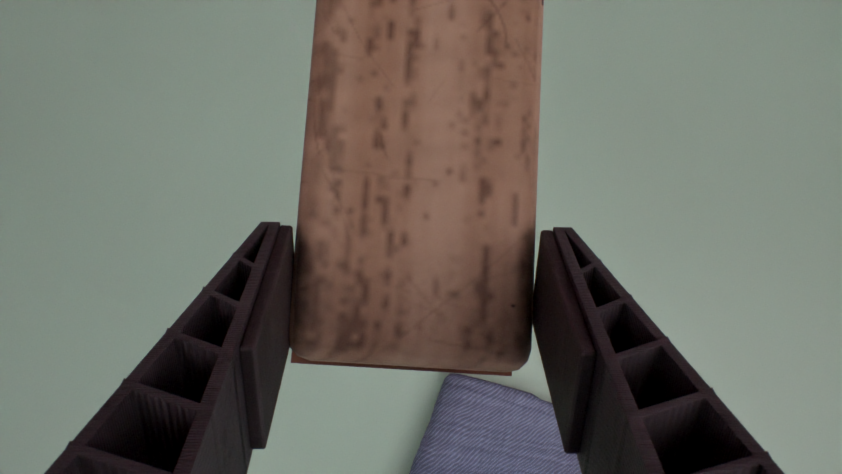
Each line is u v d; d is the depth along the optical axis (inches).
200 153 15.77
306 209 4.59
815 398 15.39
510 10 4.87
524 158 4.73
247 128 15.91
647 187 16.07
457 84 4.76
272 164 15.79
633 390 3.55
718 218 16.01
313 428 14.83
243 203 15.61
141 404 3.14
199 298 3.76
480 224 4.63
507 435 14.44
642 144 16.24
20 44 16.03
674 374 3.39
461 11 4.84
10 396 14.69
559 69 16.48
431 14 4.82
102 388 14.80
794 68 16.73
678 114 16.41
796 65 16.75
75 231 15.35
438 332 4.50
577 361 3.57
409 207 4.61
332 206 4.57
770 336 15.58
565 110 16.31
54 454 14.53
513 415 14.46
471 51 4.80
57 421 14.64
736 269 15.82
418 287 4.53
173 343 3.45
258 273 4.00
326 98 4.68
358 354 4.48
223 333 3.87
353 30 4.76
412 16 4.81
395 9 4.81
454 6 4.84
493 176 4.68
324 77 4.71
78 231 15.35
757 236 15.97
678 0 16.92
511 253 4.61
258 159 15.80
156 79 16.02
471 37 4.82
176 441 3.16
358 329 4.47
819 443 15.22
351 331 4.46
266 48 16.27
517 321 4.56
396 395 15.02
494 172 4.69
